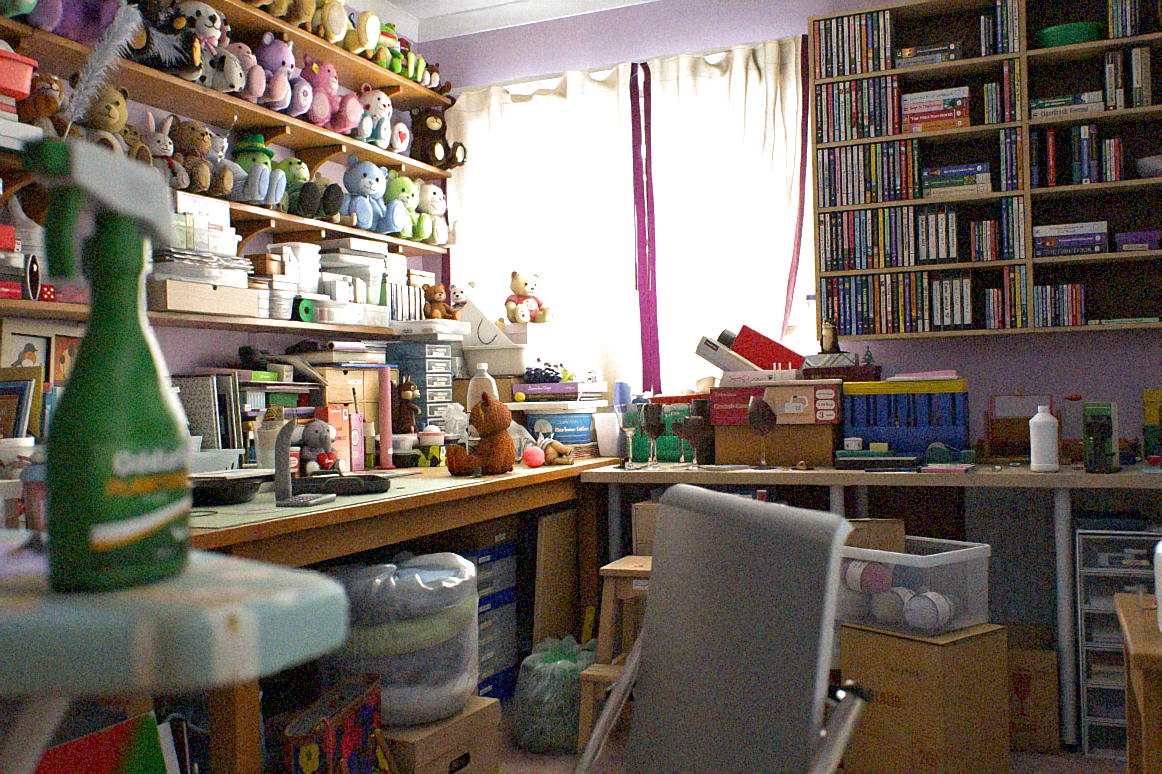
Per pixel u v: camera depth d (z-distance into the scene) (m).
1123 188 3.212
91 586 0.529
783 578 1.054
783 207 3.654
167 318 2.742
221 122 3.184
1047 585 3.288
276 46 3.171
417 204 3.807
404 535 2.459
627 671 1.398
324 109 3.287
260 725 2.101
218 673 0.474
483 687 3.131
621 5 3.937
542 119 3.967
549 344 3.991
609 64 3.864
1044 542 3.291
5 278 2.319
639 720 1.363
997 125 3.301
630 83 3.781
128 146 2.770
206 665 0.472
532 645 3.355
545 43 4.066
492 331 3.804
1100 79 3.313
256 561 2.001
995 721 2.574
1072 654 2.811
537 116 3.970
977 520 3.369
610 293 3.886
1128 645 1.453
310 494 2.314
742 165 3.653
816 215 3.520
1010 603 3.329
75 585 0.529
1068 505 2.814
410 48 4.093
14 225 2.493
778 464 3.299
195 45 2.729
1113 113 3.175
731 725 1.116
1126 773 2.656
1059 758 2.773
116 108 2.618
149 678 0.471
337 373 3.327
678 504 1.341
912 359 3.541
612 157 3.871
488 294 4.100
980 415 3.458
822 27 3.512
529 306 3.819
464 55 4.204
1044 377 3.383
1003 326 3.387
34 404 2.406
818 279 3.517
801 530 1.037
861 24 3.462
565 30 4.033
